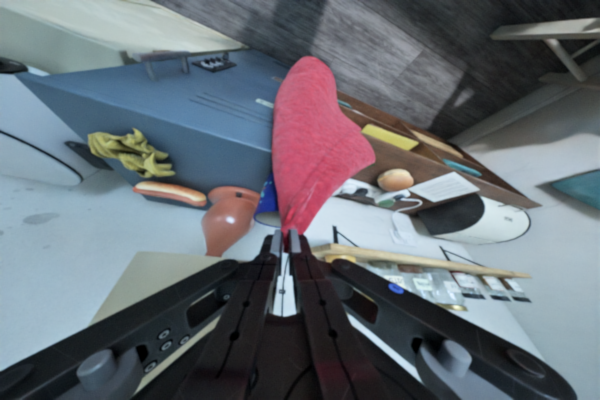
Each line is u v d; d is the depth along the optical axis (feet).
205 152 0.707
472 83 2.626
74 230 1.083
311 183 0.481
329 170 0.569
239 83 1.115
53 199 1.154
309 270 0.220
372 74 2.620
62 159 0.816
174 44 1.170
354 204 2.436
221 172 0.844
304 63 0.957
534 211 2.219
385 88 2.794
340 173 0.577
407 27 2.110
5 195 1.075
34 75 0.483
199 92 0.814
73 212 1.146
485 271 1.639
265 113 0.917
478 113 3.063
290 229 0.383
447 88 2.720
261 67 1.680
